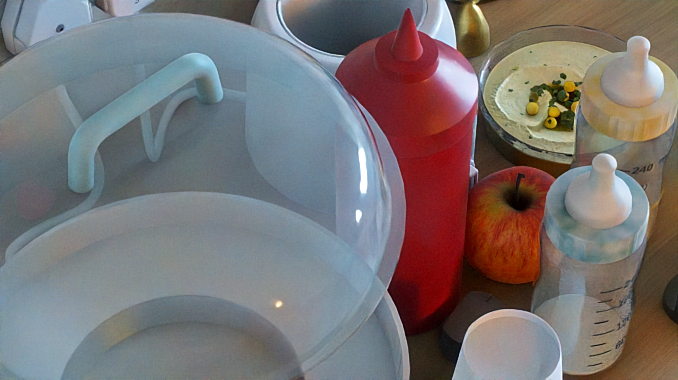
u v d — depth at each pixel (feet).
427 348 3.521
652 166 3.448
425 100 3.084
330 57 3.481
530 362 3.163
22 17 3.299
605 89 3.377
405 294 3.429
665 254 3.674
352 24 3.819
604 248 3.160
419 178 3.171
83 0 3.356
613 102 3.371
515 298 3.602
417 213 3.246
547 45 3.986
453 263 3.437
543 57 3.961
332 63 3.465
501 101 3.876
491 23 4.134
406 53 3.072
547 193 3.228
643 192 3.221
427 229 3.290
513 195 3.533
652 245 3.690
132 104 2.607
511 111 3.858
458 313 3.477
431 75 3.091
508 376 3.143
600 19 4.140
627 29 4.118
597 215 3.150
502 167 3.837
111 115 2.590
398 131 3.080
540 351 3.179
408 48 3.066
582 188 3.167
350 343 3.296
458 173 3.229
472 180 3.599
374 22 3.802
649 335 3.538
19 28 3.310
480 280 3.633
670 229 3.719
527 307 3.587
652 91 3.352
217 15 4.039
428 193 3.210
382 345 3.287
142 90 2.621
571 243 3.175
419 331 3.531
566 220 3.179
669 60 4.049
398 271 3.374
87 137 2.574
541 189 3.516
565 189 3.227
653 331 3.544
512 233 3.475
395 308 3.252
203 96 2.739
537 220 3.485
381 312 3.299
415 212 3.242
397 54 3.081
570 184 3.203
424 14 3.560
